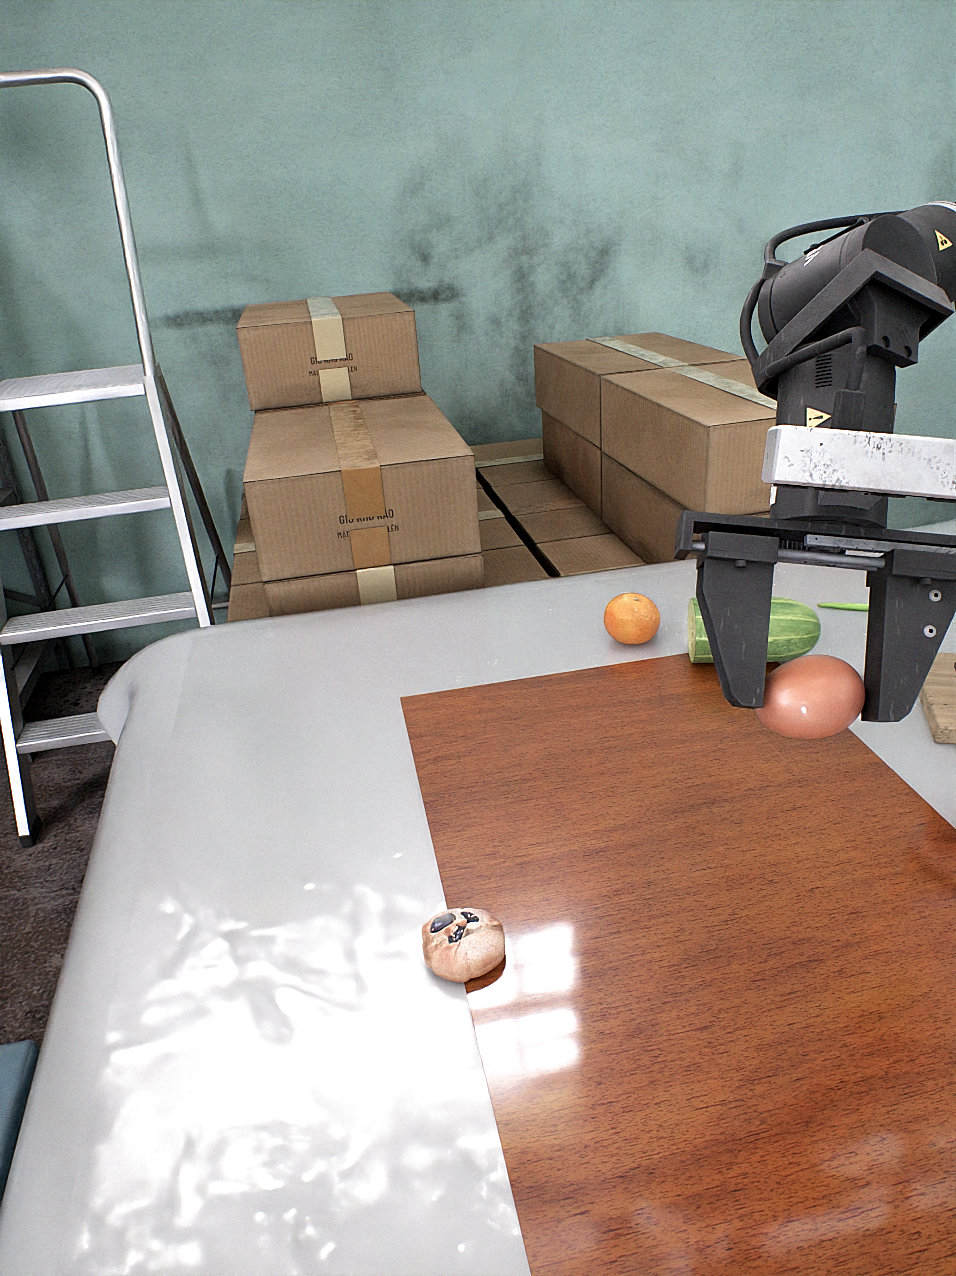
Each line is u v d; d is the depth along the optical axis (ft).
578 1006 1.755
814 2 6.420
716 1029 1.682
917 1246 1.299
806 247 7.220
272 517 3.566
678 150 6.690
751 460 3.904
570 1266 1.316
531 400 7.308
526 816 2.310
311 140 6.160
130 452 6.824
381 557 3.724
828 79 6.679
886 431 1.400
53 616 5.285
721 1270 1.294
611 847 2.177
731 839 2.172
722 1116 1.519
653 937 1.904
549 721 2.717
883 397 1.397
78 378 5.381
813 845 2.129
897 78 6.776
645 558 4.710
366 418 4.367
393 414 4.416
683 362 5.153
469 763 2.545
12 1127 1.963
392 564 3.756
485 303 6.895
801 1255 1.304
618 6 6.179
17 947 4.570
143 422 6.748
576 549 4.977
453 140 6.346
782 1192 1.392
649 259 7.005
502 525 5.435
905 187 7.168
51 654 7.392
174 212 6.177
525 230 6.719
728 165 6.812
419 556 3.761
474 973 1.825
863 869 2.042
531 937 1.929
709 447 3.831
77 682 7.239
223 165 6.114
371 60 6.021
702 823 2.234
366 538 3.675
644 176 6.723
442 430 4.028
